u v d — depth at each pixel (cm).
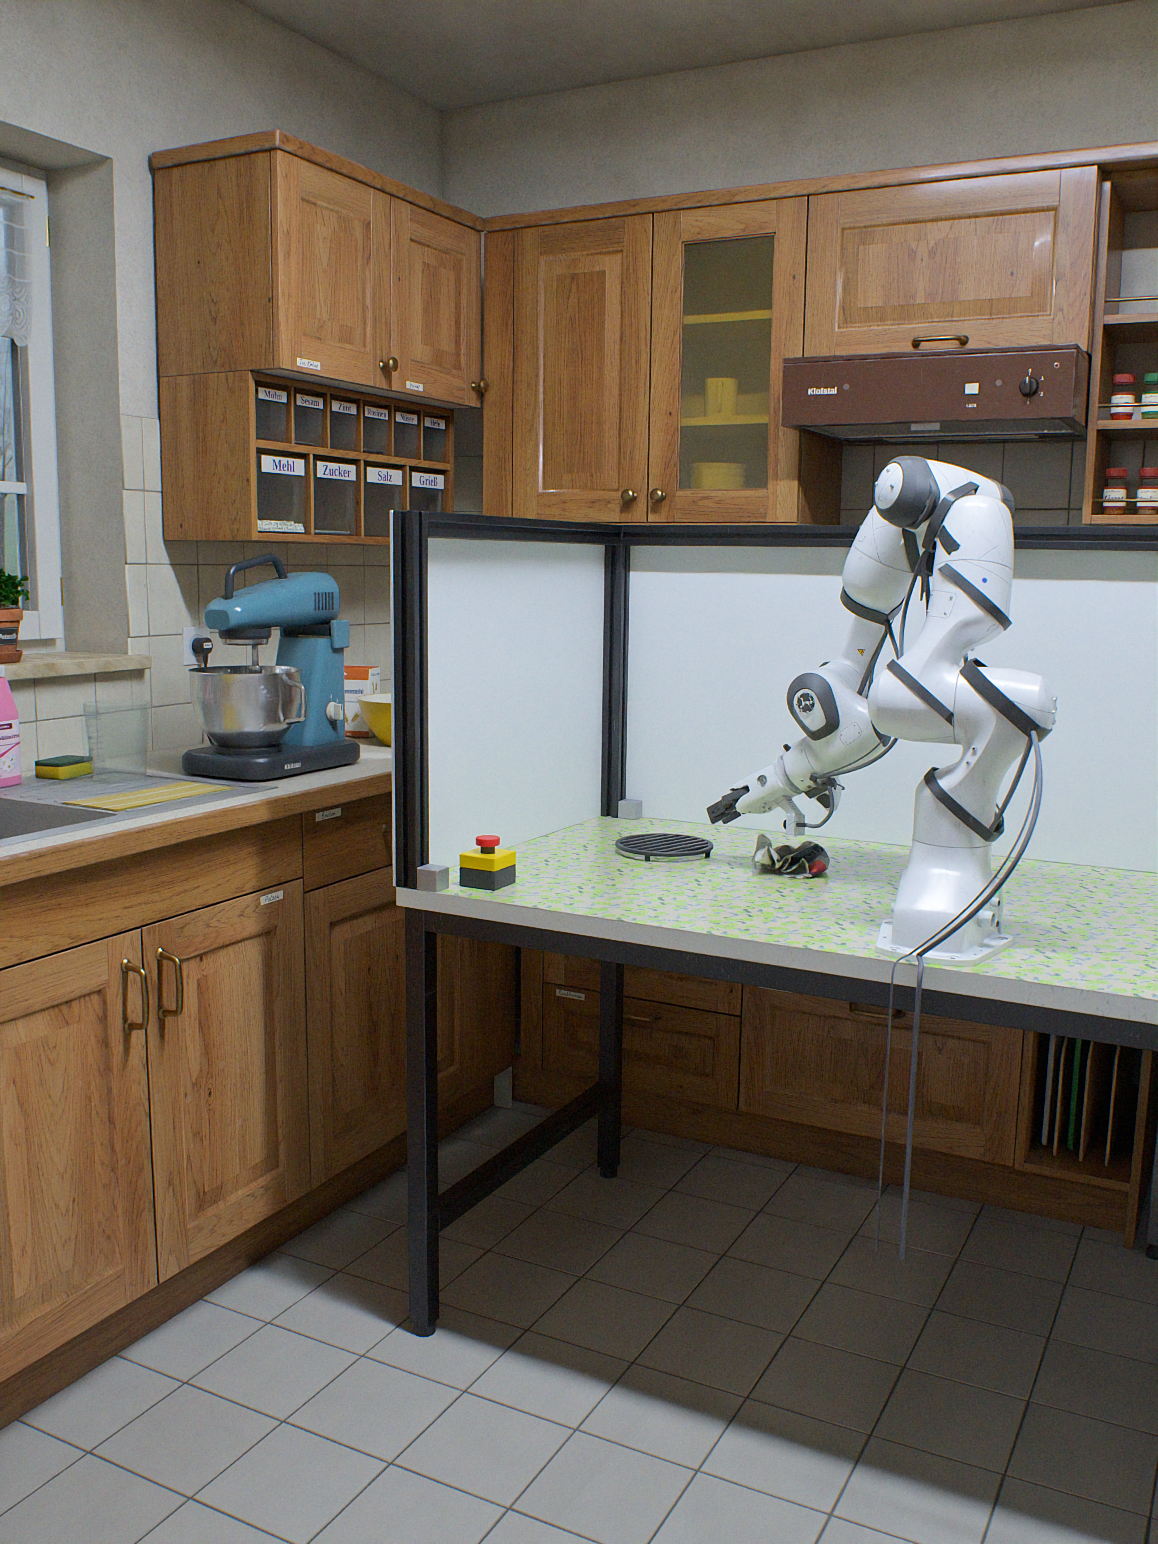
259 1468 194.7
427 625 212.1
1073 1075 271.4
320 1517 184.8
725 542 259.5
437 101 355.9
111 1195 211.3
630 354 311.9
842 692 217.1
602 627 274.2
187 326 275.1
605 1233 266.8
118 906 206.7
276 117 306.3
